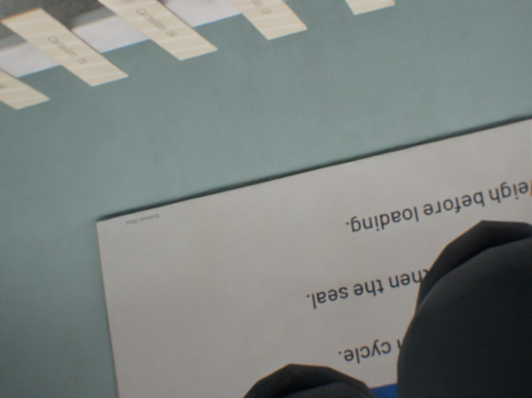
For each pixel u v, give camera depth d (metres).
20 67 0.607
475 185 0.697
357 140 0.726
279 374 0.077
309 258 0.714
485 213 0.692
